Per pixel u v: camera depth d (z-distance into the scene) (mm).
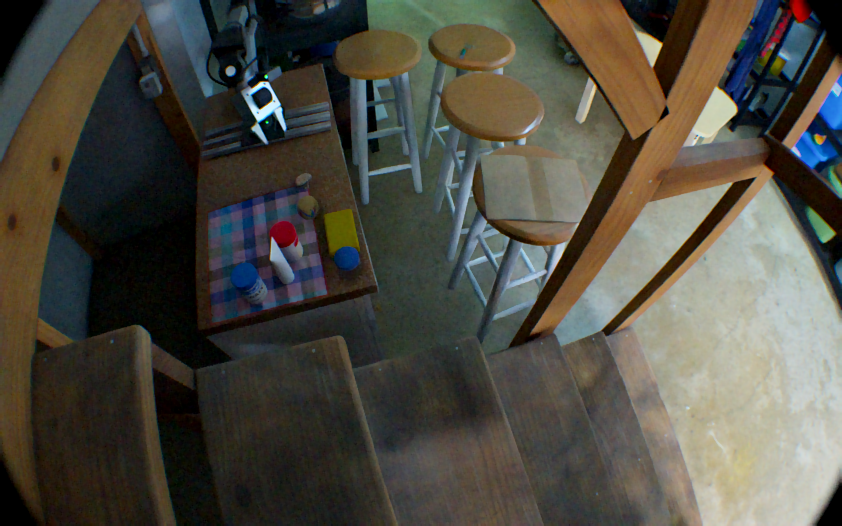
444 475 720
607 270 1818
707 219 871
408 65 1347
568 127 2254
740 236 1939
